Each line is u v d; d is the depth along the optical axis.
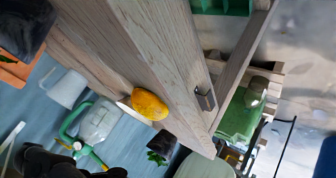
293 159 2.400
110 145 1.028
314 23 0.858
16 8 0.197
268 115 1.615
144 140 1.295
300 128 1.685
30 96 0.639
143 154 1.323
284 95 1.420
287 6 0.863
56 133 0.753
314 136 1.667
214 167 1.535
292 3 0.839
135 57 0.225
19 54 0.207
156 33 0.215
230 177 1.455
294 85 1.271
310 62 1.047
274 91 1.275
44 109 0.700
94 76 0.482
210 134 0.603
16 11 0.197
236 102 1.381
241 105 1.354
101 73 0.411
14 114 0.615
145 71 0.247
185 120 0.353
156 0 0.242
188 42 0.334
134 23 0.185
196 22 1.286
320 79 1.107
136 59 0.229
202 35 1.365
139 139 1.242
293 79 1.230
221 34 1.251
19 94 0.617
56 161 0.097
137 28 0.190
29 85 0.631
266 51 1.159
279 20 0.942
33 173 0.093
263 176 4.251
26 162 0.100
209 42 1.388
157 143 0.571
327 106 1.262
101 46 0.259
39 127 0.697
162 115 0.319
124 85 0.391
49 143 0.741
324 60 0.988
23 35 0.205
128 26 0.180
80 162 0.914
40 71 0.647
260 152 2.900
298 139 1.879
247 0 0.762
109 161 1.080
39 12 0.215
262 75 1.206
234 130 1.277
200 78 0.419
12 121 0.627
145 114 0.318
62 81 0.710
